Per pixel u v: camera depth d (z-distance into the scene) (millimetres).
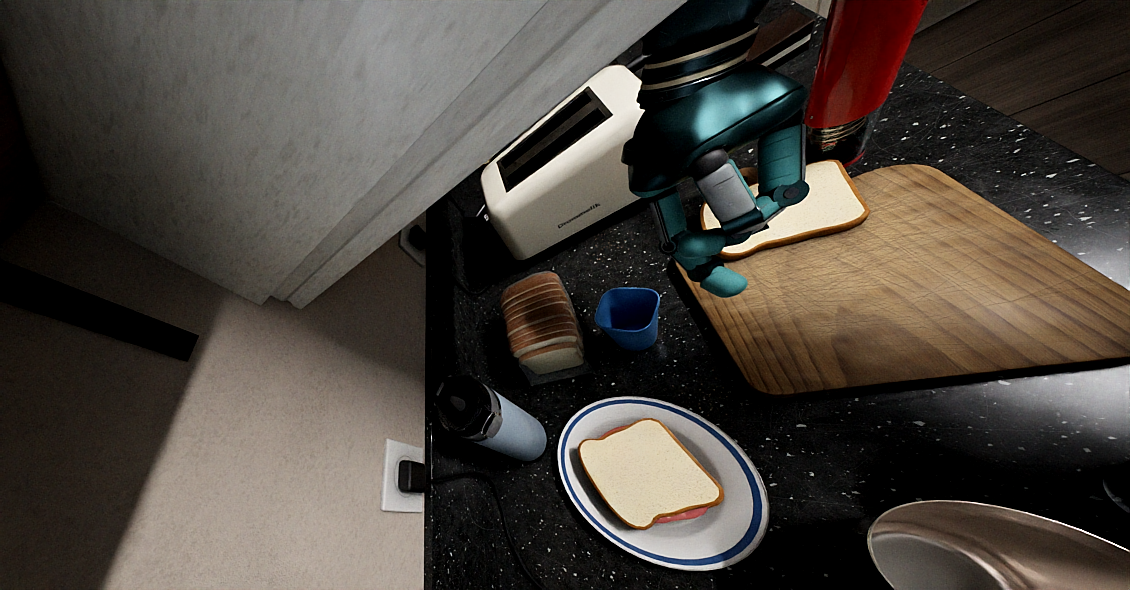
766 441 313
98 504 182
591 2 109
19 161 166
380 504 342
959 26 812
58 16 117
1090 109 641
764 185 213
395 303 486
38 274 187
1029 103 696
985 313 243
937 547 230
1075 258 225
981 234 256
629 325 445
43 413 176
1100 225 230
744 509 299
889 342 271
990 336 238
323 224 196
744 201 200
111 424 196
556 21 114
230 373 262
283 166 162
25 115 154
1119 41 643
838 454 279
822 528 271
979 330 242
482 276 722
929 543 233
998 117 279
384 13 105
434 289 573
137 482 198
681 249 240
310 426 306
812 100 308
